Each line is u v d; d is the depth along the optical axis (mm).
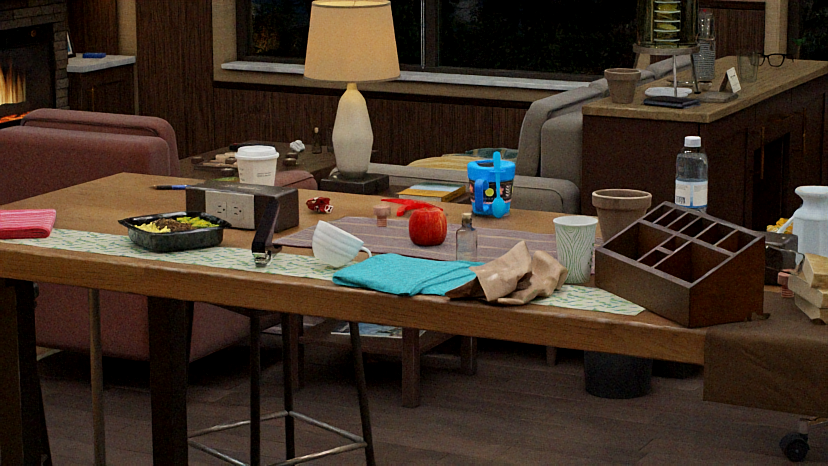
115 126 6016
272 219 3742
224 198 4036
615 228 3823
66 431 5763
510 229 4028
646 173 6158
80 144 5934
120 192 4437
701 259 3353
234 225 4037
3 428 4087
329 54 6063
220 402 6039
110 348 6015
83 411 5954
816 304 3271
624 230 3537
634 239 3545
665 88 6407
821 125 7233
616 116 6158
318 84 8927
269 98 9050
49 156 5985
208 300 3672
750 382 3208
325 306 3558
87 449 5599
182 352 4573
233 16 9166
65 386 6214
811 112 7100
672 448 5587
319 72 6087
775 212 6923
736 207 6420
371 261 3644
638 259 3412
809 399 3168
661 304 3325
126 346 5986
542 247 3850
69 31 9284
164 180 4579
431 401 6041
